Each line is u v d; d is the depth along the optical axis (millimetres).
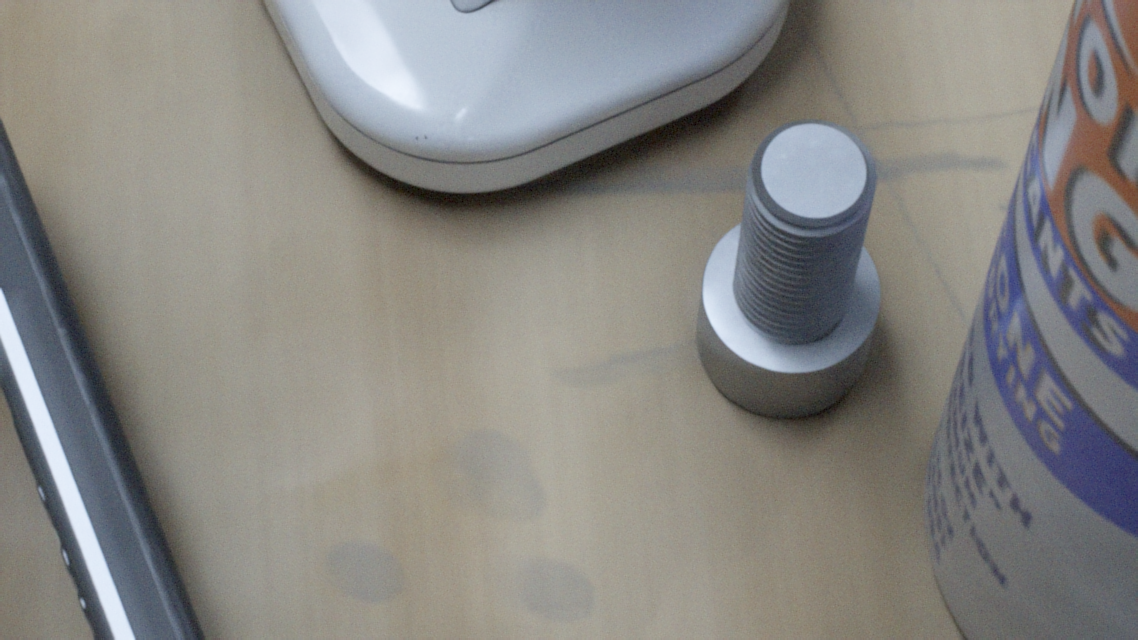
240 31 564
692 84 537
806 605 515
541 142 530
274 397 532
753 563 518
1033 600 471
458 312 539
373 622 514
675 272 542
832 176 477
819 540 520
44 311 481
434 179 537
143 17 566
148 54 563
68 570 467
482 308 539
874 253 544
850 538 520
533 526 522
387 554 520
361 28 533
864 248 521
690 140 554
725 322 515
